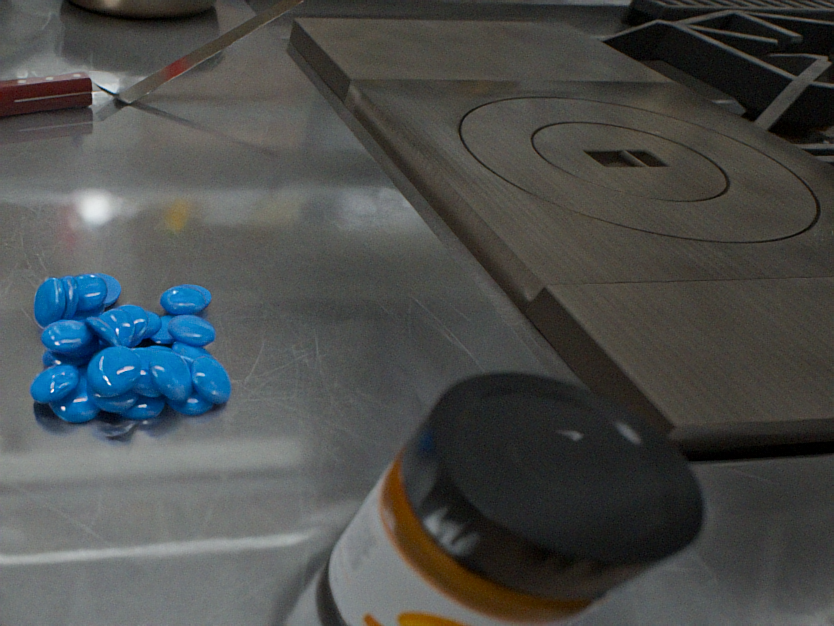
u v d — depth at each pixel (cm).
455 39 61.7
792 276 34.9
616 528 13.1
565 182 41.6
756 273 34.9
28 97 46.2
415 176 44.5
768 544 24.8
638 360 29.3
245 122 48.0
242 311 31.9
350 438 26.3
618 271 34.4
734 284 34.1
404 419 27.2
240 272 34.3
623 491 13.7
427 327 31.7
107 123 46.7
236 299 32.6
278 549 22.5
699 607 21.7
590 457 14.4
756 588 23.5
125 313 28.2
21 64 54.3
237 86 53.0
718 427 26.9
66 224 36.9
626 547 12.7
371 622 18.6
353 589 18.9
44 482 24.1
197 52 49.7
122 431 26.1
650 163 45.6
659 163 44.9
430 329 31.6
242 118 48.5
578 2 74.7
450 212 40.8
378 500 17.3
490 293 35.8
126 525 22.9
